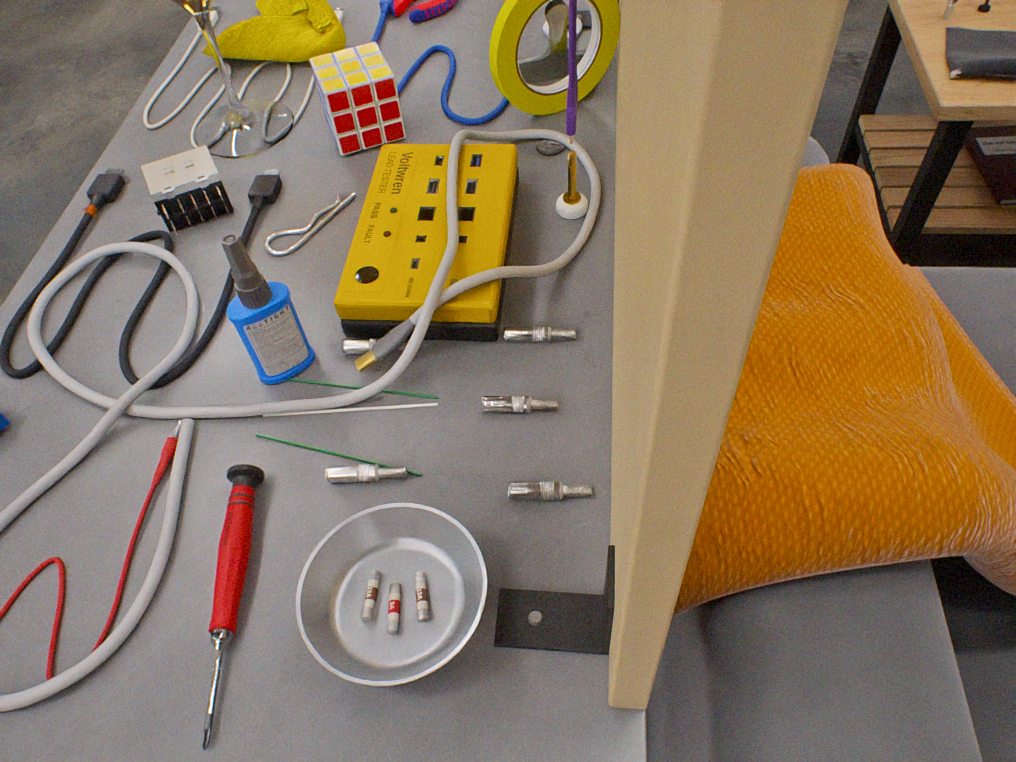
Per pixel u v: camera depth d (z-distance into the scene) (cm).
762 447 52.8
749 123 11.7
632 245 29.1
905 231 133.6
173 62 75.9
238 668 39.1
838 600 49.7
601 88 68.0
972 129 150.5
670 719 69.0
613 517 38.2
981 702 61.3
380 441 46.9
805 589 50.3
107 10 243.8
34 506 45.9
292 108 69.6
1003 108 110.2
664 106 17.1
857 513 48.8
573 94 47.1
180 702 38.3
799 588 50.4
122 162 66.3
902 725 45.1
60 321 55.1
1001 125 152.7
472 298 48.6
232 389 50.2
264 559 42.7
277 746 36.7
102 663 39.8
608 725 36.2
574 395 48.0
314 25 72.6
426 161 57.5
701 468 19.4
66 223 61.8
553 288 53.7
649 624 27.9
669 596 25.8
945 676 47.2
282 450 47.0
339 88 59.9
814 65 10.9
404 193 55.4
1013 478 52.1
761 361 58.7
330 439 47.3
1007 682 62.1
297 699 38.0
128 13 241.7
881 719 45.3
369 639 38.4
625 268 34.6
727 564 50.0
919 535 48.9
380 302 49.1
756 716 46.5
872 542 48.9
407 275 50.3
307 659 39.1
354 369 50.5
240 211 61.2
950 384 60.8
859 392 57.0
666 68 17.0
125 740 37.4
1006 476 51.4
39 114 210.0
